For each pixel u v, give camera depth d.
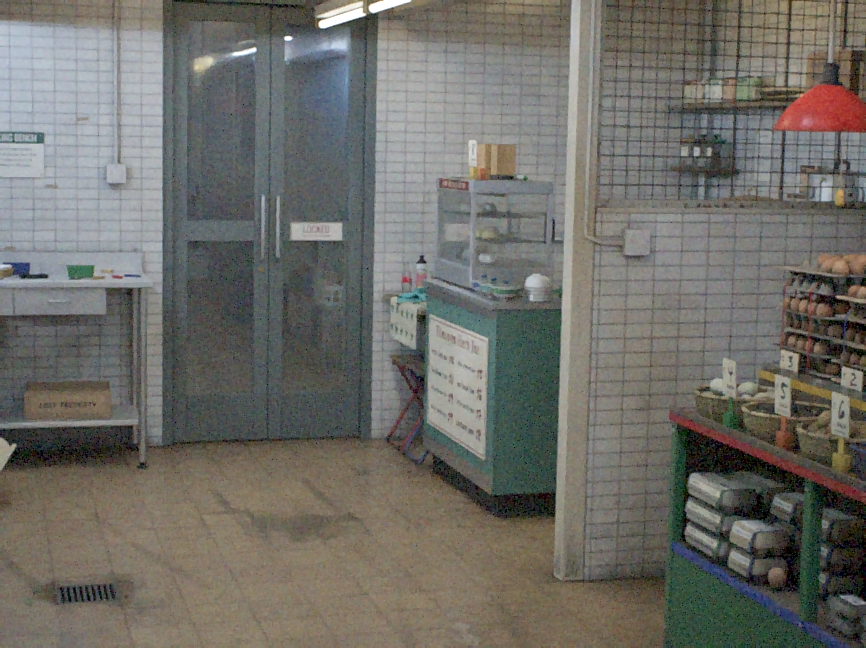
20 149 7.169
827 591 3.946
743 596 4.080
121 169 7.259
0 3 7.074
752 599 4.027
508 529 6.051
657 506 5.408
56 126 7.206
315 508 6.326
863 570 4.002
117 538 5.791
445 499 6.534
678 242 5.311
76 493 6.498
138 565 5.435
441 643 4.663
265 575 5.345
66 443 7.392
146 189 7.354
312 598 5.090
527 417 6.196
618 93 7.956
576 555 5.356
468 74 7.724
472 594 5.174
